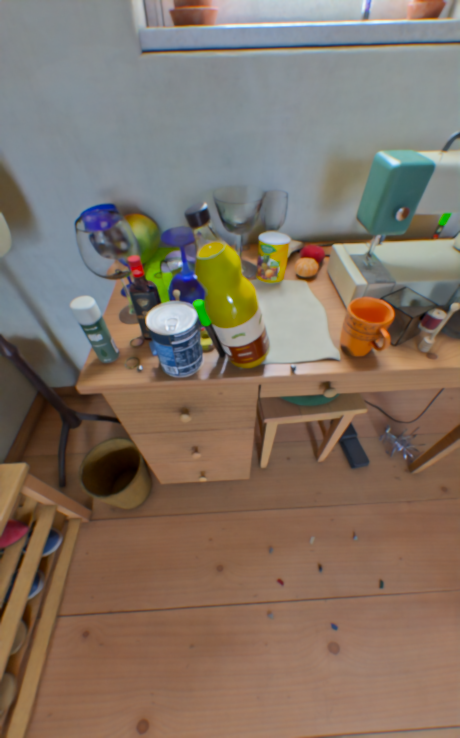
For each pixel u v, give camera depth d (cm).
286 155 70.5
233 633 84.9
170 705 75.9
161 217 80.3
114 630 85.8
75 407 138.9
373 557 96.6
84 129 64.7
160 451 82.4
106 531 103.3
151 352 57.7
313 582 92.5
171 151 68.7
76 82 58.9
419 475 114.3
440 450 97.8
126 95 60.7
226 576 93.9
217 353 55.6
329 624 85.8
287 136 67.6
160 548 99.5
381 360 55.1
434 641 83.0
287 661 80.9
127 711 75.4
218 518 105.4
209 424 71.3
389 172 48.6
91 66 57.2
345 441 119.9
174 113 63.4
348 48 57.4
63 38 54.3
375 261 64.8
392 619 86.3
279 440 125.4
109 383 52.6
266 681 78.4
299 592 90.9
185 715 74.7
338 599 89.6
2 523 63.9
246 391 60.7
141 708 75.7
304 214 81.6
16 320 105.9
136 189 74.6
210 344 56.7
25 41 54.3
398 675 78.7
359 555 97.1
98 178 72.2
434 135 68.9
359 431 127.5
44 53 55.6
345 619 86.5
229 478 103.8
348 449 117.5
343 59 58.3
